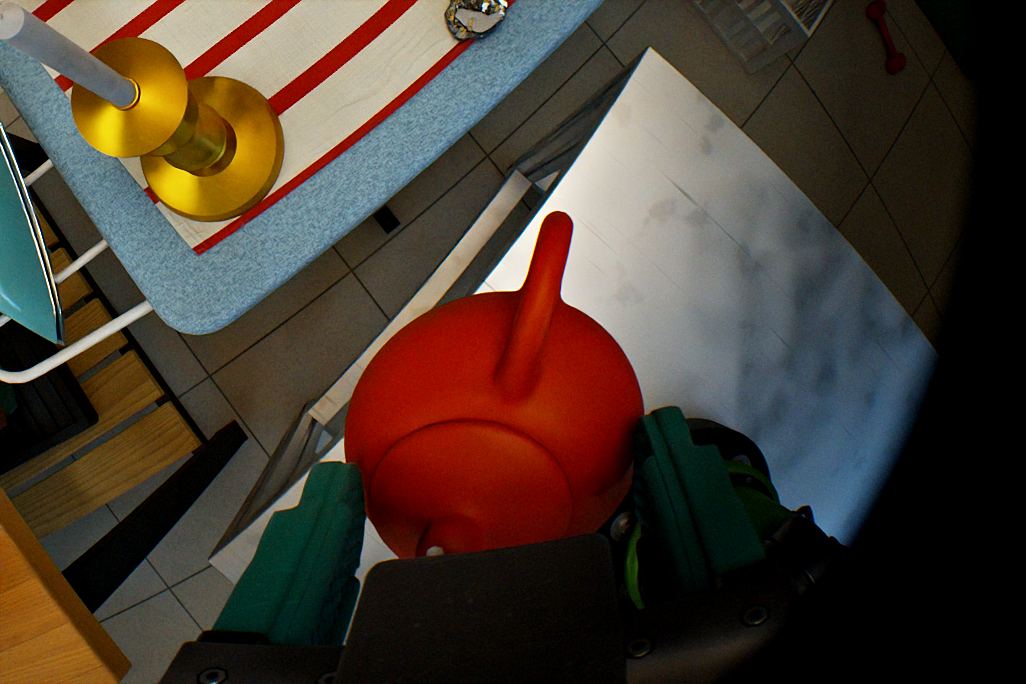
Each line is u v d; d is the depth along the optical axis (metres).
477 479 0.141
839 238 0.429
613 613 0.053
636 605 0.352
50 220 1.234
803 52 1.020
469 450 0.145
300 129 0.457
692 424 0.428
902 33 0.926
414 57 0.443
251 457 1.213
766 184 0.470
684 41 1.120
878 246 0.874
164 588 1.192
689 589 0.075
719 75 1.082
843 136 0.954
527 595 0.062
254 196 0.448
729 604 0.059
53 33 0.244
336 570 0.135
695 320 0.470
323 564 0.125
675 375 0.465
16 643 0.446
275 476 0.731
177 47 0.495
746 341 0.447
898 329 0.379
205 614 1.155
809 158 0.978
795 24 0.850
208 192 0.450
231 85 0.462
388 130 0.440
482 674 0.052
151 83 0.321
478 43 0.433
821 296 0.425
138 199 0.480
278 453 0.891
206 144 0.407
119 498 1.264
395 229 1.232
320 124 0.453
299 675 0.083
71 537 1.270
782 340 0.432
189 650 0.095
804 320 0.427
